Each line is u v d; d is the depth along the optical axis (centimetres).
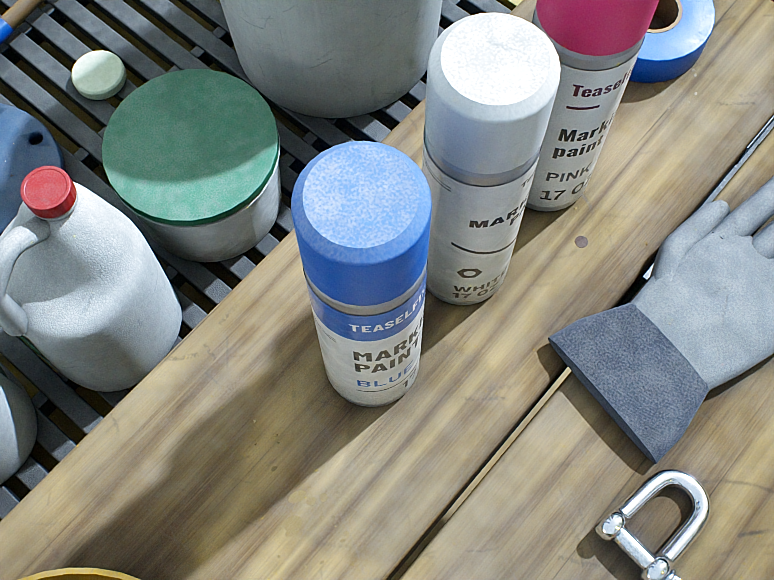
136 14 124.6
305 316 68.4
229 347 67.6
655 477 62.4
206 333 68.0
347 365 57.4
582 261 69.9
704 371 64.3
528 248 70.3
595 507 63.0
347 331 51.4
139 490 63.8
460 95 45.7
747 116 74.5
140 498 63.5
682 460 64.2
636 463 64.1
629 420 63.5
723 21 78.0
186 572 61.7
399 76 114.2
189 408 65.9
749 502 63.1
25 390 104.2
